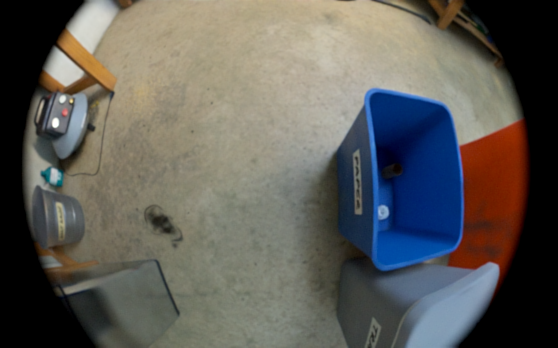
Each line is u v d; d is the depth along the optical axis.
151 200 0.772
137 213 0.762
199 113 0.830
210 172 0.789
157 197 0.774
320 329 0.675
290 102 0.833
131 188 0.780
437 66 0.886
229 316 0.691
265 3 0.951
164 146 0.809
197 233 0.751
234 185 0.780
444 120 0.453
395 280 0.380
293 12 0.933
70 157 0.813
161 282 0.670
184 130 0.819
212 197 0.773
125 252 0.731
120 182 0.785
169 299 0.663
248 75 0.857
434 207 0.504
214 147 0.805
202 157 0.799
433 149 0.518
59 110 0.534
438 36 0.945
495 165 0.400
